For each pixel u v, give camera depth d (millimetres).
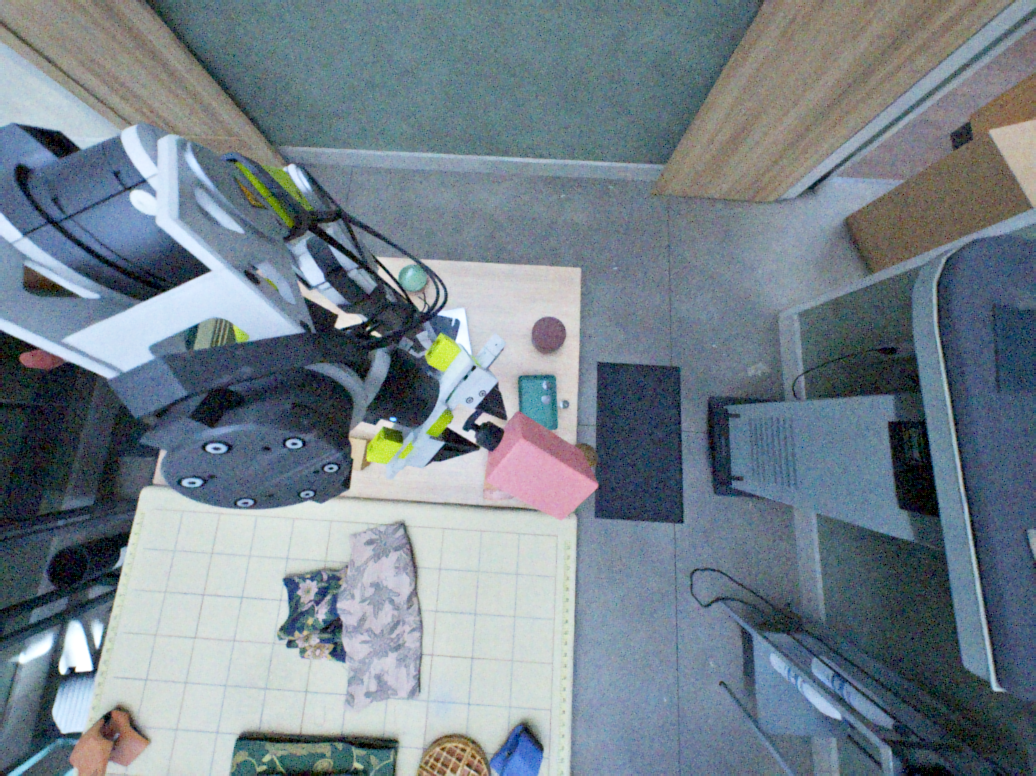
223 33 1191
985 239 713
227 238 103
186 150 104
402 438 240
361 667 593
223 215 110
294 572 625
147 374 85
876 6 928
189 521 642
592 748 1322
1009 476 629
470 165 1727
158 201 88
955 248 742
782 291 1647
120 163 94
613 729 1333
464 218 1725
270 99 1436
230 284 100
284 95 1414
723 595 1414
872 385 1188
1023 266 702
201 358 92
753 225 1709
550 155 1644
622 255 1685
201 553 632
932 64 1055
